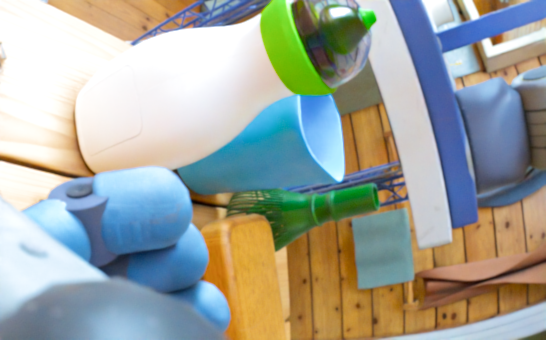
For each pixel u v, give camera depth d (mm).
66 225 56
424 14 344
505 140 332
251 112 155
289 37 124
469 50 1252
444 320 1096
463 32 469
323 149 242
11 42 181
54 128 192
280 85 139
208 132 157
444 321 1095
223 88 146
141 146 167
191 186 255
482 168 347
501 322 895
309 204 261
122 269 70
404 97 363
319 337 1430
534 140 321
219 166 229
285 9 125
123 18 1326
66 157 194
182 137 158
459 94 387
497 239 1041
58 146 192
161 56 156
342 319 1401
